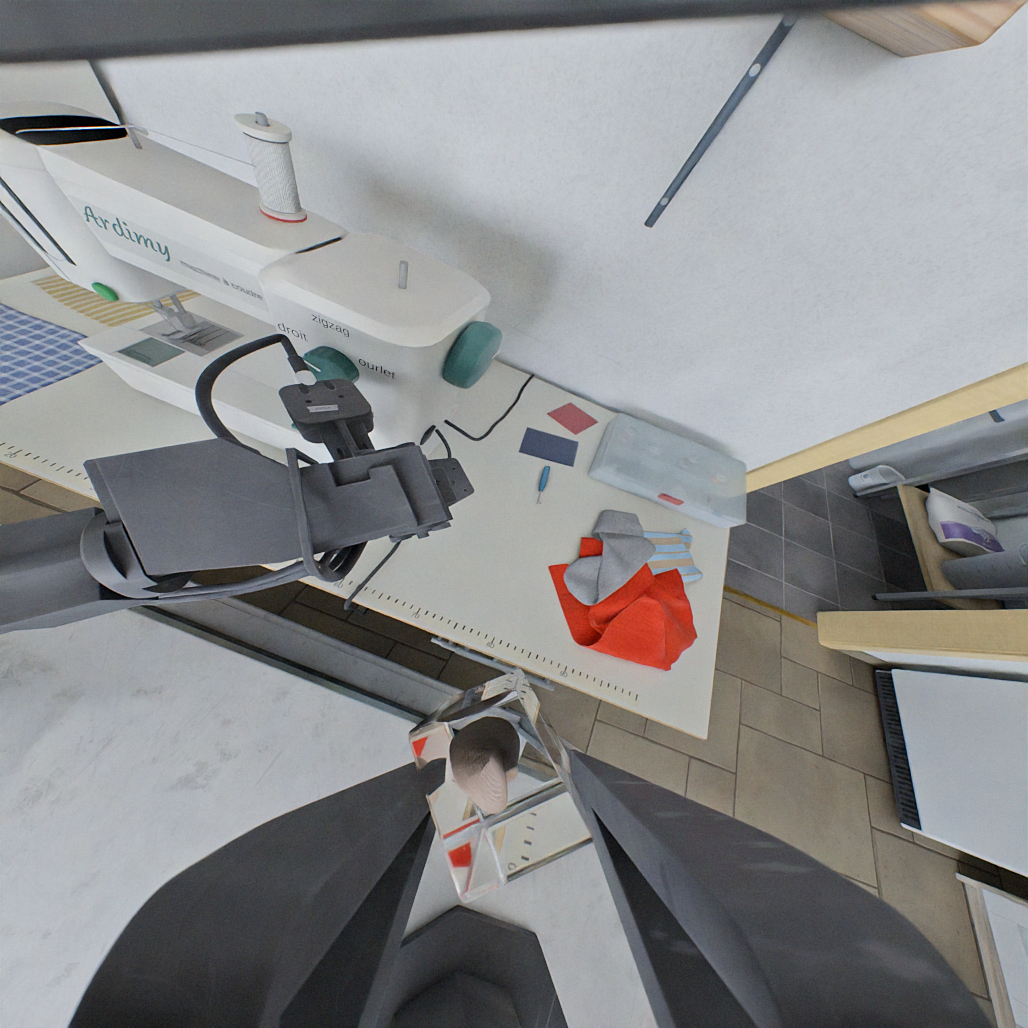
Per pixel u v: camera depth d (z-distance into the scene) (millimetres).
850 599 1615
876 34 248
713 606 519
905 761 1186
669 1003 52
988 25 169
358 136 454
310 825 57
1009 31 257
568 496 554
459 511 489
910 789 1140
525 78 359
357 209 537
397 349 240
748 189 374
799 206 372
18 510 952
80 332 477
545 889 349
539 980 312
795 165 348
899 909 1016
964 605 1478
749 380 561
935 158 316
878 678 1379
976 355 431
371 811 63
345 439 220
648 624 447
